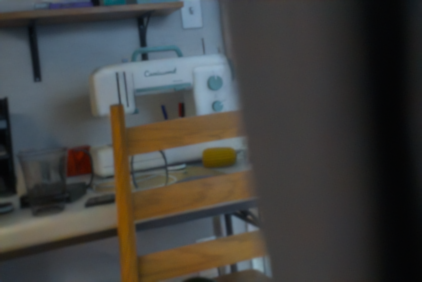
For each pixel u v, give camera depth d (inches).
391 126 6.50
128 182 43.32
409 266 6.70
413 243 6.36
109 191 51.71
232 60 7.99
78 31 74.31
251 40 7.37
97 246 73.38
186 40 78.96
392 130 6.48
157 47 66.58
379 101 5.81
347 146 5.77
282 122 6.84
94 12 67.69
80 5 68.91
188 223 77.38
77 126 73.50
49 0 73.41
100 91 60.62
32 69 72.19
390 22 6.32
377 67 5.82
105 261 73.58
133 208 43.88
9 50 71.48
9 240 42.69
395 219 6.78
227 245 46.03
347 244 5.85
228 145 63.89
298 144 6.50
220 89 64.56
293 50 6.35
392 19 6.24
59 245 45.24
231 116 45.51
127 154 43.25
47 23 72.09
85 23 74.67
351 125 5.75
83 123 73.76
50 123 72.47
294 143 6.60
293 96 6.48
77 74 73.91
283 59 6.63
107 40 75.44
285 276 7.22
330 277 6.14
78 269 72.48
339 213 5.90
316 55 5.96
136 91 61.87
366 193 5.71
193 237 77.48
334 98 5.83
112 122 42.84
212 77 63.59
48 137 72.28
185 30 79.01
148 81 62.42
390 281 5.81
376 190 5.76
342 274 5.96
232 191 45.80
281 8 6.52
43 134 72.12
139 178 56.95
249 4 7.32
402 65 6.09
